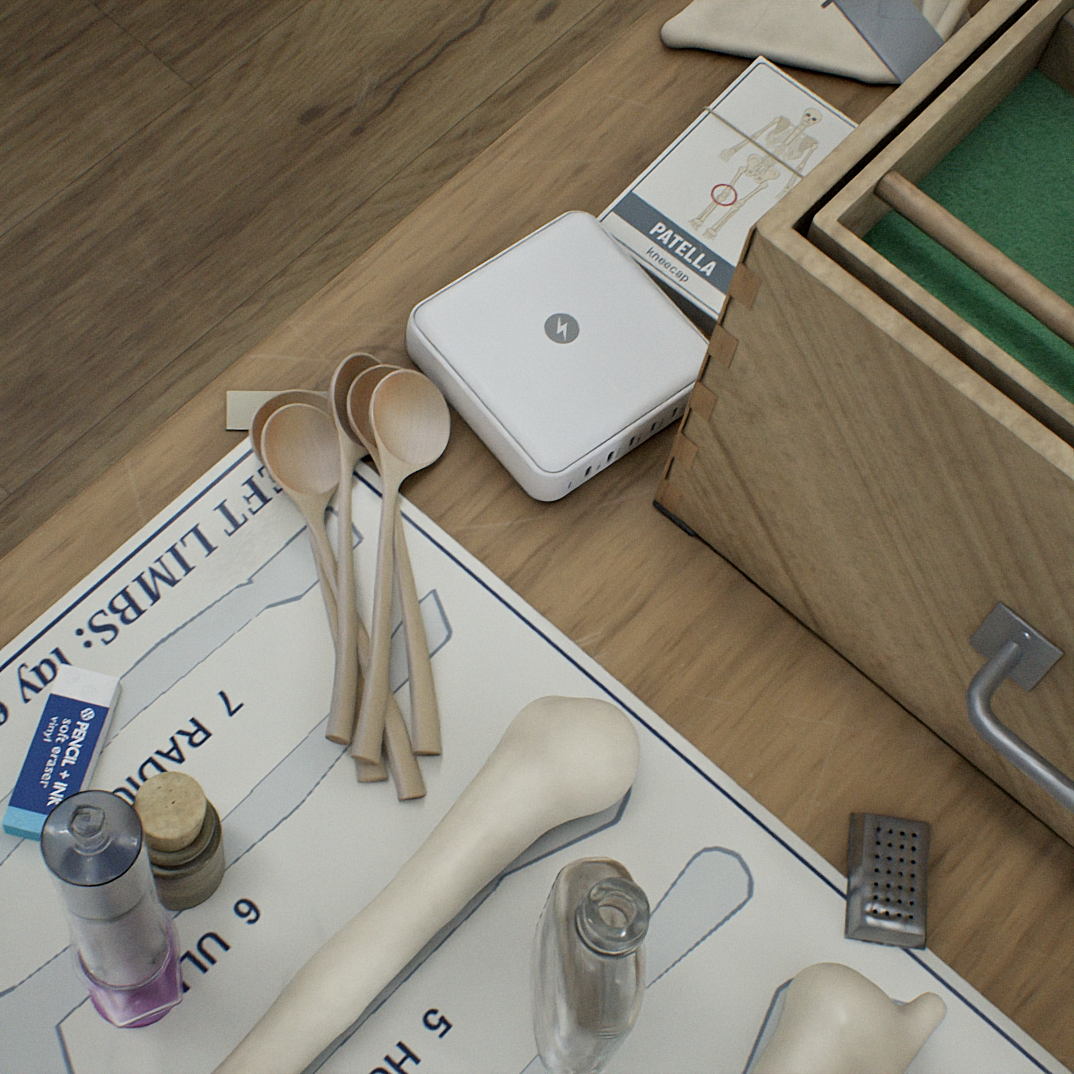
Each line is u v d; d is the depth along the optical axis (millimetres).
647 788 789
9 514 1671
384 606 786
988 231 720
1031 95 749
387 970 717
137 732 773
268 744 777
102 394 1728
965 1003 768
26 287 1762
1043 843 800
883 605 768
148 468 821
